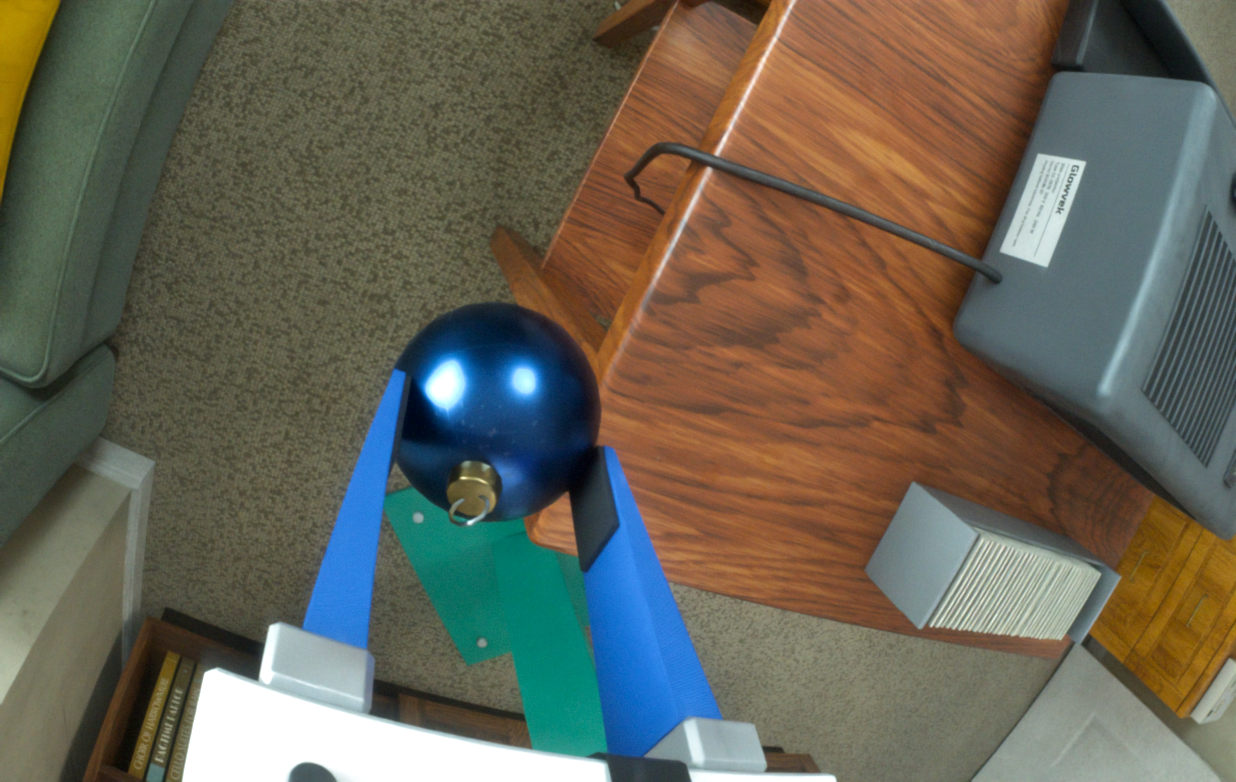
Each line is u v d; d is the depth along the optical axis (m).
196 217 0.862
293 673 0.084
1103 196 0.223
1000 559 0.304
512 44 0.897
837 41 0.248
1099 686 1.713
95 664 0.799
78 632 0.700
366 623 0.104
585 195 0.659
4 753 0.430
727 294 0.277
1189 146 0.182
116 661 0.938
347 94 0.863
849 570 0.350
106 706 0.882
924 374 0.317
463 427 0.169
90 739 0.780
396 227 0.956
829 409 0.309
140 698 0.920
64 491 0.776
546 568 1.061
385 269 0.974
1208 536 1.307
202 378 0.950
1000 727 1.947
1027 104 0.278
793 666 1.487
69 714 0.669
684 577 0.323
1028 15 0.260
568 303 0.539
